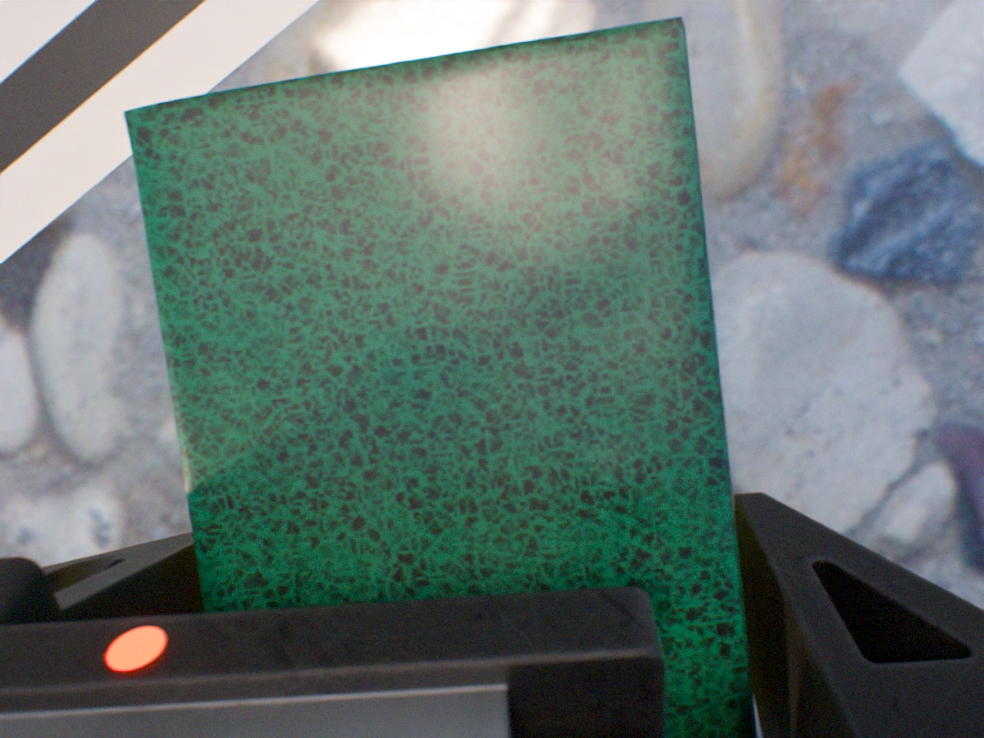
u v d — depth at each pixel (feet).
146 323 0.436
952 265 0.403
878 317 0.408
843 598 0.335
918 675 0.277
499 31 0.406
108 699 0.199
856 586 0.326
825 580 0.341
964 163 0.397
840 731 0.270
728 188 0.406
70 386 0.443
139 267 0.433
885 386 0.411
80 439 0.445
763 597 0.349
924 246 0.403
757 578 0.357
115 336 0.438
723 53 0.400
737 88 0.401
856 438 0.415
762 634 0.355
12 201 0.433
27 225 0.434
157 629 0.211
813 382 0.414
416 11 0.408
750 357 0.415
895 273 0.405
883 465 0.416
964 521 0.416
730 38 0.399
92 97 0.424
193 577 0.356
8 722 0.199
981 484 0.413
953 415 0.411
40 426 0.446
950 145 0.397
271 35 0.414
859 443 0.416
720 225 0.409
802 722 0.309
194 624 0.213
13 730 0.197
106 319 0.437
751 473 0.421
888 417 0.413
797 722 0.315
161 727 0.194
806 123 0.400
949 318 0.406
